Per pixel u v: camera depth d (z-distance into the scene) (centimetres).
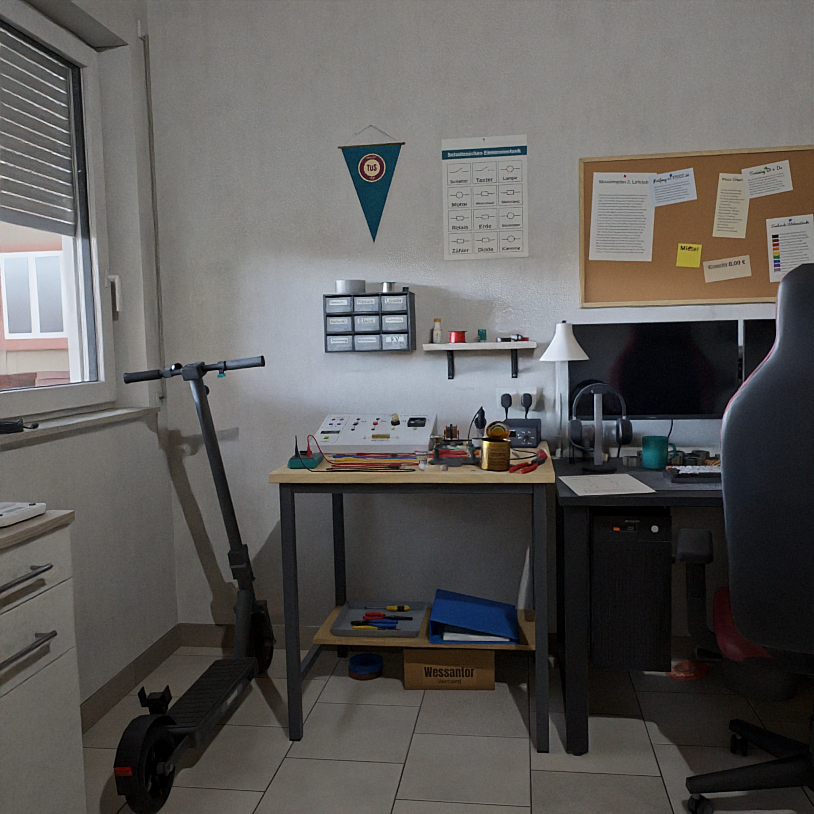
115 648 263.0
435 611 261.9
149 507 288.2
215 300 297.6
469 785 208.8
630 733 233.8
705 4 265.1
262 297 295.0
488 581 292.1
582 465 255.5
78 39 269.7
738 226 268.7
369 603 288.3
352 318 276.7
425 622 273.4
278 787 210.2
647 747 225.6
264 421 298.9
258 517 302.5
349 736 236.3
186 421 303.3
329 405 294.9
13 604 153.1
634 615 220.9
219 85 290.4
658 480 230.9
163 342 295.6
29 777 157.3
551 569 288.5
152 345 292.3
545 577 219.5
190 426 303.2
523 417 285.2
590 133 273.7
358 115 284.3
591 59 271.6
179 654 302.6
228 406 300.4
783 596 160.3
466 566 292.8
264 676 280.5
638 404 262.4
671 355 259.6
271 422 298.6
